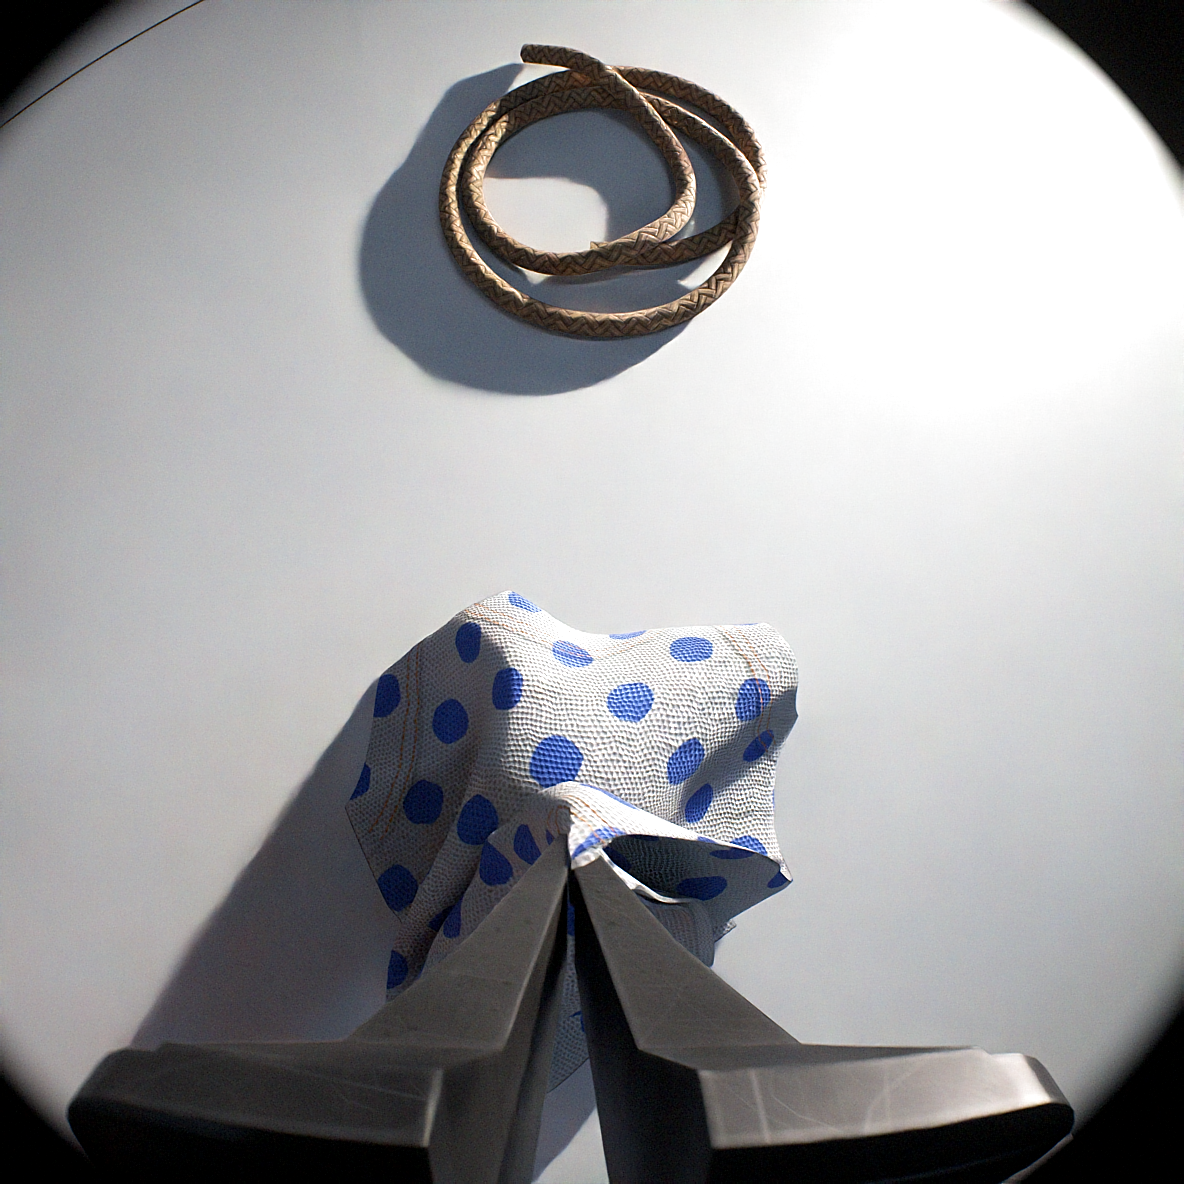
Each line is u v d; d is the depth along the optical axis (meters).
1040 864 0.245
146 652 0.258
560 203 0.312
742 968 0.236
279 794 0.247
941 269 0.309
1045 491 0.282
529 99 0.321
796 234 0.311
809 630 0.266
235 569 0.267
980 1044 0.229
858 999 0.233
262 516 0.273
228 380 0.287
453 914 0.203
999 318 0.303
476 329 0.294
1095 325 0.305
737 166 0.300
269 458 0.279
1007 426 0.289
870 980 0.235
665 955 0.077
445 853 0.208
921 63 0.346
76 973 0.229
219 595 0.264
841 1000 0.233
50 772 0.246
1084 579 0.273
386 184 0.313
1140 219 0.325
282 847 0.243
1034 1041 0.228
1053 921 0.240
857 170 0.322
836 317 0.300
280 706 0.255
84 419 0.282
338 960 0.234
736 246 0.290
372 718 0.254
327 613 0.264
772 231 0.311
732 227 0.299
